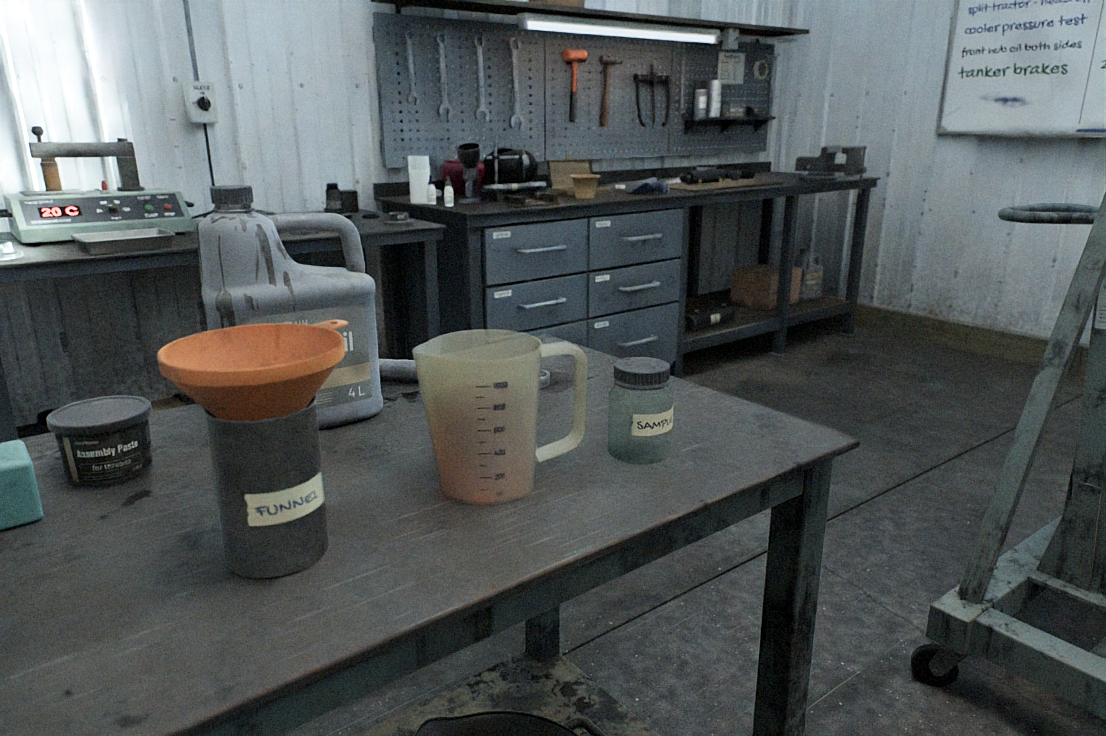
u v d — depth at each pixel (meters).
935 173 4.347
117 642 0.588
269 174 3.144
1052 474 2.868
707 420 1.008
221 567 0.683
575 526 0.747
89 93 2.723
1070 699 1.575
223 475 0.643
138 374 3.020
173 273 3.014
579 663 1.876
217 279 0.883
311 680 0.557
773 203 5.116
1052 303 4.016
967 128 4.151
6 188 2.649
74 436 0.811
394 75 3.300
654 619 2.039
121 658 0.570
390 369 1.132
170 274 3.006
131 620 0.613
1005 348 4.208
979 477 2.842
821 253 4.980
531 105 3.744
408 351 3.563
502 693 1.432
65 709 0.523
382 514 0.771
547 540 0.723
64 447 0.820
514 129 3.717
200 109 2.869
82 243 2.226
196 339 0.679
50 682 0.548
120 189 2.578
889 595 2.145
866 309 4.788
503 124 3.674
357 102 3.293
